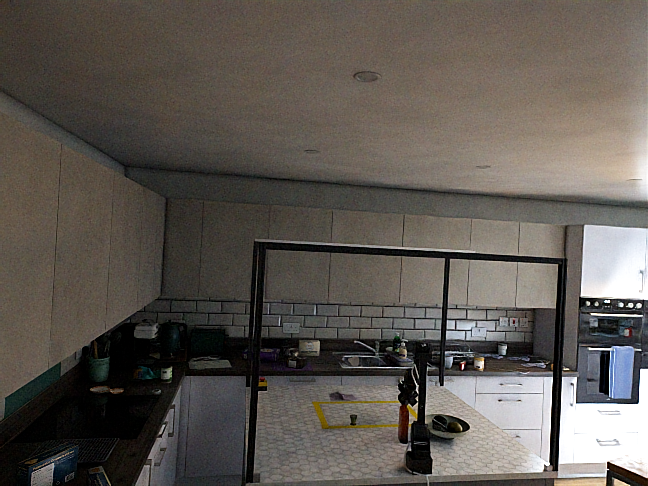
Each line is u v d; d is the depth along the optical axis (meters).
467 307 4.269
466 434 2.571
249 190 3.903
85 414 2.356
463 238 3.846
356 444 2.360
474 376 3.641
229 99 1.777
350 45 1.240
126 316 2.442
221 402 3.283
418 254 2.072
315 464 2.125
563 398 3.786
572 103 1.617
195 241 3.448
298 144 2.516
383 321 4.120
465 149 2.420
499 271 3.908
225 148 2.740
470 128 2.006
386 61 1.333
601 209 4.530
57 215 1.492
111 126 2.344
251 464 1.933
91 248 1.830
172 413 2.873
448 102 1.671
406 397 2.696
